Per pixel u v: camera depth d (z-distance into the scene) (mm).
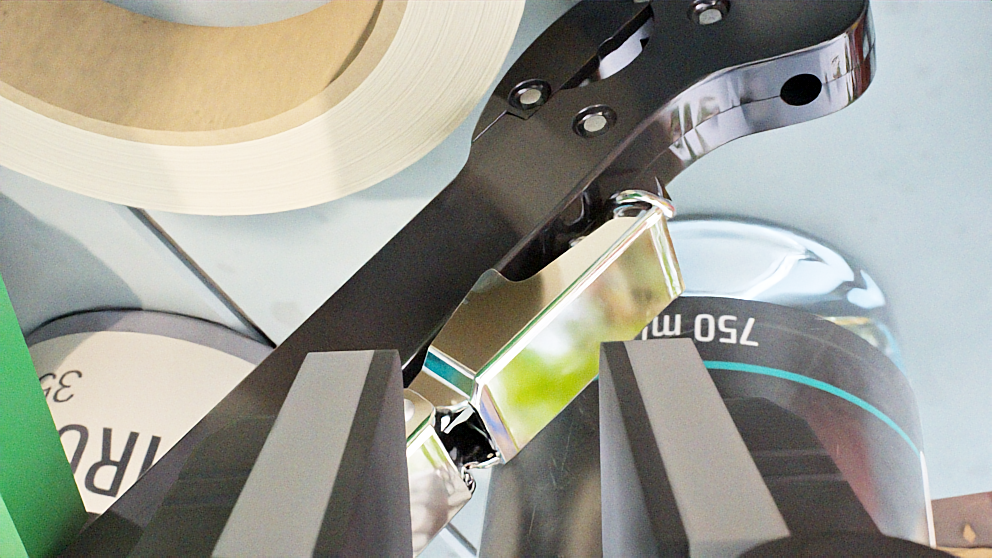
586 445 195
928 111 201
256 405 150
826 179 215
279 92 189
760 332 201
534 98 173
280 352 155
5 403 128
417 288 155
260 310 262
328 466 73
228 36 204
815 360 200
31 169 200
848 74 167
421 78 176
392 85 178
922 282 231
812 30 164
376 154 188
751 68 164
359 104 181
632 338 157
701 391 83
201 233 246
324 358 93
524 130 168
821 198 218
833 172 213
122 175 199
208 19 205
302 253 247
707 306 205
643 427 77
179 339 260
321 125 185
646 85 167
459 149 220
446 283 154
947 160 208
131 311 265
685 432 76
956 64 194
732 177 217
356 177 193
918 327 241
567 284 146
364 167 191
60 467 143
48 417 137
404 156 188
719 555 62
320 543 63
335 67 181
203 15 205
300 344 155
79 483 237
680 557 62
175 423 248
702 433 75
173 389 252
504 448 147
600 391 98
